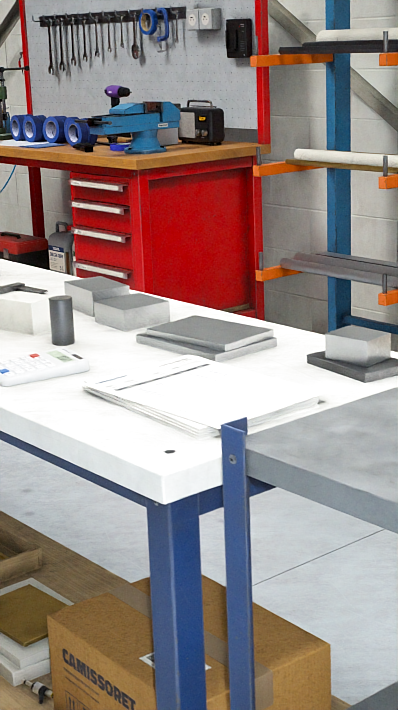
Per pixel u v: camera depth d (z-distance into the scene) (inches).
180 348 74.38
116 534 129.90
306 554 123.07
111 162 183.05
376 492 44.07
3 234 239.88
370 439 49.76
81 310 86.88
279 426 51.85
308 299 205.80
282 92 200.67
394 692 60.30
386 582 116.16
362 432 50.66
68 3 230.42
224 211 195.53
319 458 47.79
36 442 63.04
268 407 61.46
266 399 62.84
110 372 71.17
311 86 195.08
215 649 74.01
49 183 264.30
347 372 68.17
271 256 211.12
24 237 237.37
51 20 234.25
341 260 170.67
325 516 132.48
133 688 71.64
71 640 77.17
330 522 130.82
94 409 64.19
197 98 205.69
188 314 85.14
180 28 205.53
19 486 145.03
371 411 53.39
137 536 129.16
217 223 195.02
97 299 85.22
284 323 211.95
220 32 197.65
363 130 188.11
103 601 80.94
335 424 51.82
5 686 85.45
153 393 64.70
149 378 67.58
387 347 69.24
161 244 188.20
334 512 133.48
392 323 191.42
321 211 199.11
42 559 106.12
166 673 59.64
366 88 183.26
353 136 190.04
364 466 46.73
